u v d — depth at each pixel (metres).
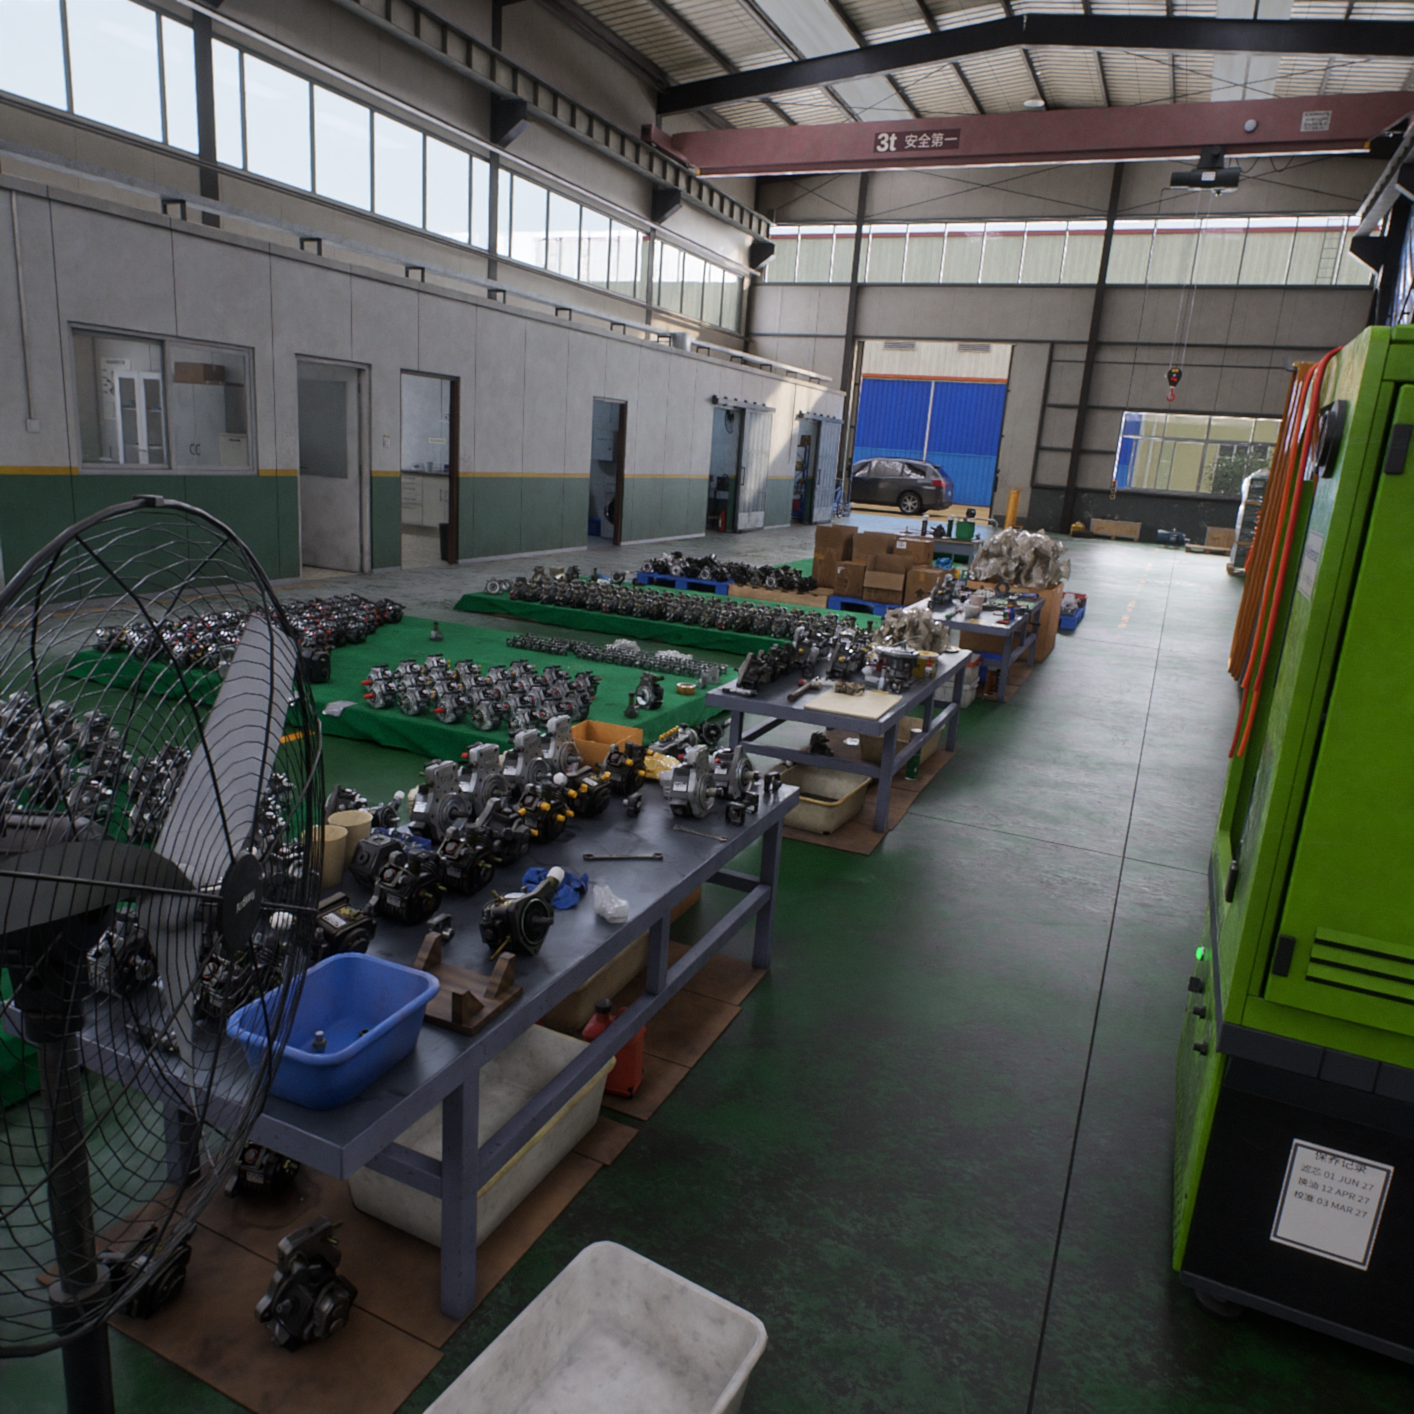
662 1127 2.398
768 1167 2.289
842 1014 2.939
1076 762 5.667
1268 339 24.003
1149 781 5.411
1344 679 1.586
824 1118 2.472
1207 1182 1.890
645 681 5.535
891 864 4.053
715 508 20.349
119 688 5.764
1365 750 1.593
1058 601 8.910
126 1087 0.886
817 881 3.841
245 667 1.264
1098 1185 2.308
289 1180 2.105
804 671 4.695
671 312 24.747
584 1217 2.104
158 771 3.742
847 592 10.664
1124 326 25.179
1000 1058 2.777
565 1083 2.072
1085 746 6.013
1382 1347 1.819
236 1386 1.677
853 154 20.756
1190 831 4.684
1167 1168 2.382
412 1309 1.848
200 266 8.415
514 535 13.011
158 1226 1.993
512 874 2.384
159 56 12.340
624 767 2.920
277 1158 2.032
